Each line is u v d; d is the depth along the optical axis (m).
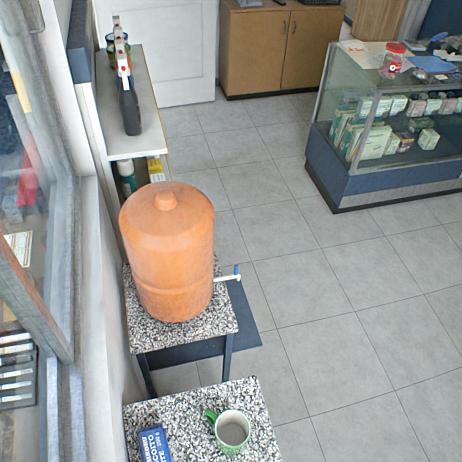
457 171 2.457
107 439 0.719
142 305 1.171
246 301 1.488
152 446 0.804
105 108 1.404
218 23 3.208
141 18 2.775
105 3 2.609
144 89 1.500
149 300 1.092
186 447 0.856
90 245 1.038
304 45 3.184
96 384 0.791
